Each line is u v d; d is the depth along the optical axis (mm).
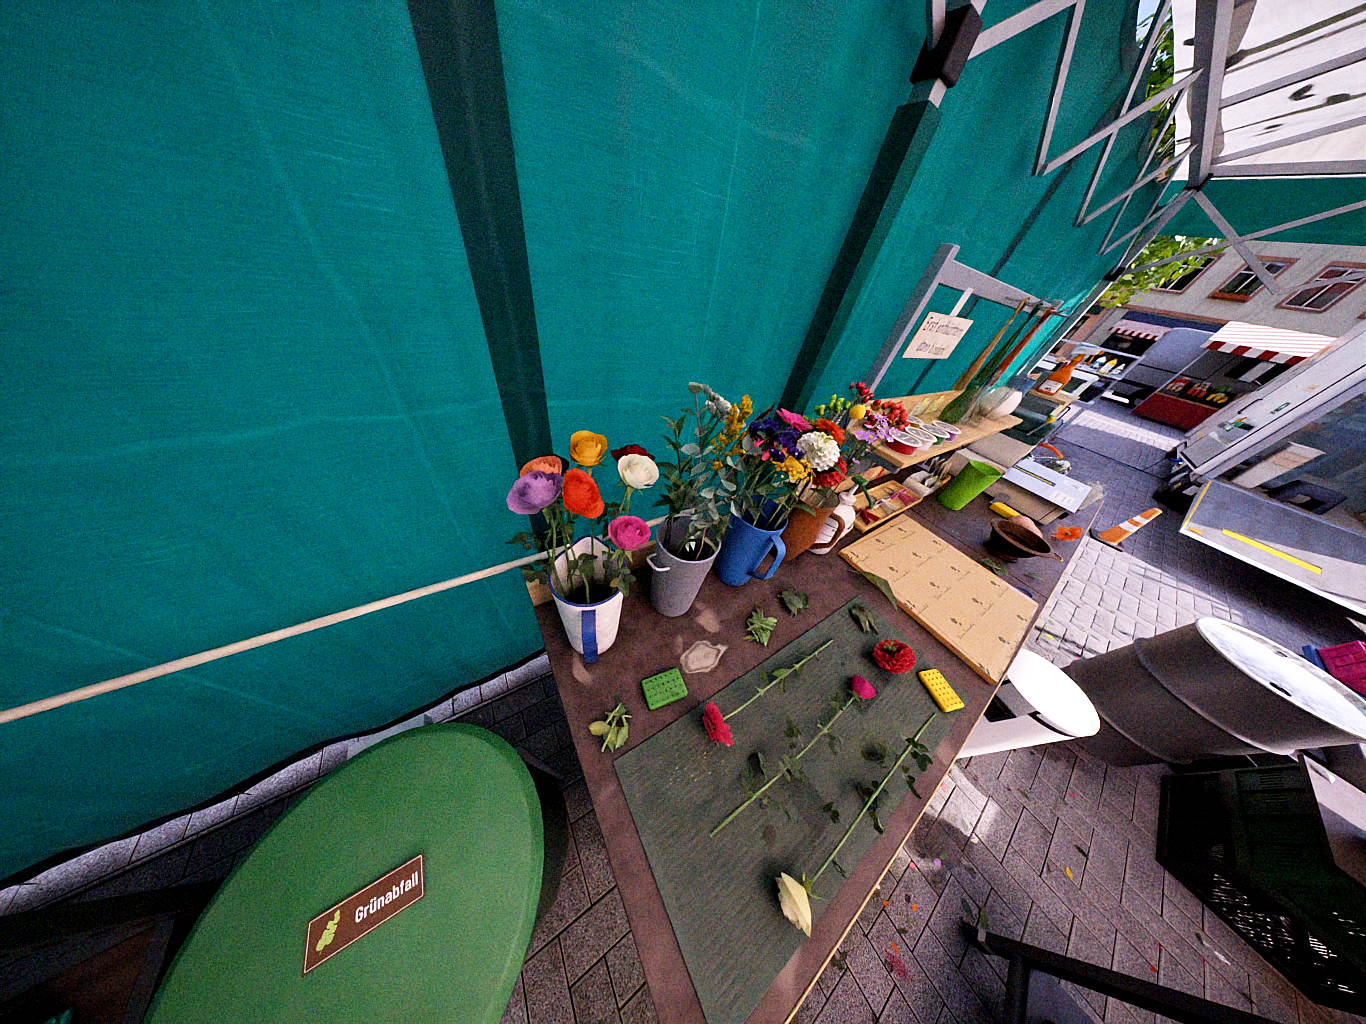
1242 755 1236
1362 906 822
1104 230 1398
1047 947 948
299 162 319
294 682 747
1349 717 967
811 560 920
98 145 261
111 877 793
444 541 734
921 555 986
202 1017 312
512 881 421
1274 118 1201
